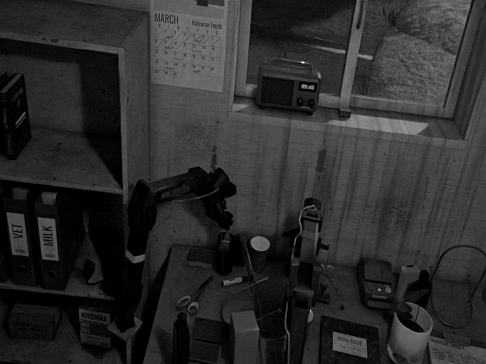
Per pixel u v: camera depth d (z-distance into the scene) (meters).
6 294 2.233
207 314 1.932
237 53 2.018
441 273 2.213
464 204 2.065
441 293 2.155
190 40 1.838
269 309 1.982
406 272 2.022
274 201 2.107
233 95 1.990
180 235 2.203
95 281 1.994
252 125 1.967
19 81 1.805
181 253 2.179
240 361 1.683
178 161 2.051
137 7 1.802
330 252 2.199
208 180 1.824
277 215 2.135
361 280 2.086
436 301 2.115
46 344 2.168
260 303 2.002
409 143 1.965
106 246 2.153
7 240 1.929
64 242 1.902
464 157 1.978
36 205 1.784
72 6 1.757
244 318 1.675
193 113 1.959
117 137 2.005
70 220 1.957
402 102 2.059
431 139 1.948
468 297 2.155
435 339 1.950
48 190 1.866
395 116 2.052
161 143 2.021
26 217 1.815
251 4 1.895
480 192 2.038
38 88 1.942
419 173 2.017
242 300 2.004
